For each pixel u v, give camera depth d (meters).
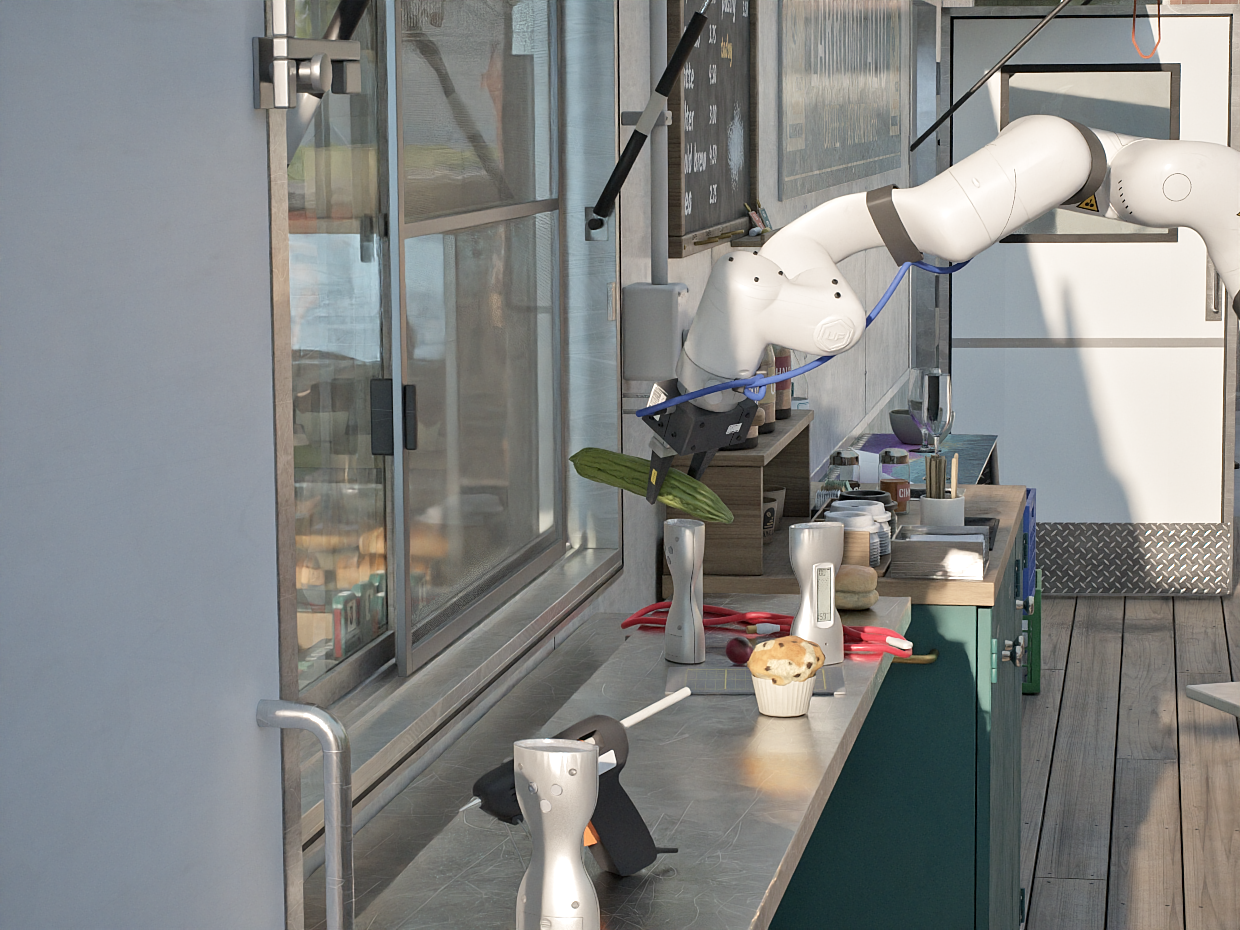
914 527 4.088
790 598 3.480
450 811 2.563
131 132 1.472
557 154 3.323
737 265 2.750
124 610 1.477
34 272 1.369
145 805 1.508
